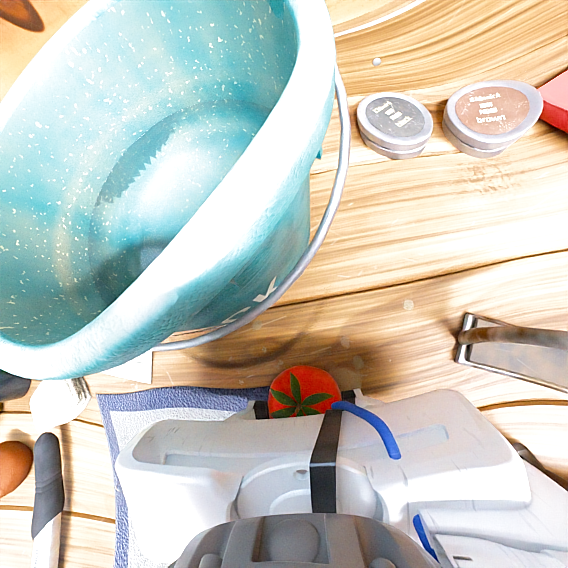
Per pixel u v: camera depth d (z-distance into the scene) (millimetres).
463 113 198
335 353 218
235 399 231
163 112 211
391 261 221
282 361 229
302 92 59
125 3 130
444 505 73
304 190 137
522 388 162
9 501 289
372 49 201
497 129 185
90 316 154
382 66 219
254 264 119
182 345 166
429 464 80
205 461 115
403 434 108
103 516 242
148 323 59
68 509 259
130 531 227
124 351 62
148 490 87
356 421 131
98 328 61
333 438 105
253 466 109
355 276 227
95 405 278
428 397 133
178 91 193
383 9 179
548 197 184
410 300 209
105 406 271
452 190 215
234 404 230
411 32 187
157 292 57
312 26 66
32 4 166
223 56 152
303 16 69
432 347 195
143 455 109
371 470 88
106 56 151
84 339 62
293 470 88
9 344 78
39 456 244
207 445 127
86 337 62
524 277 178
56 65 144
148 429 139
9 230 138
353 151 253
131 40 146
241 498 91
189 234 58
